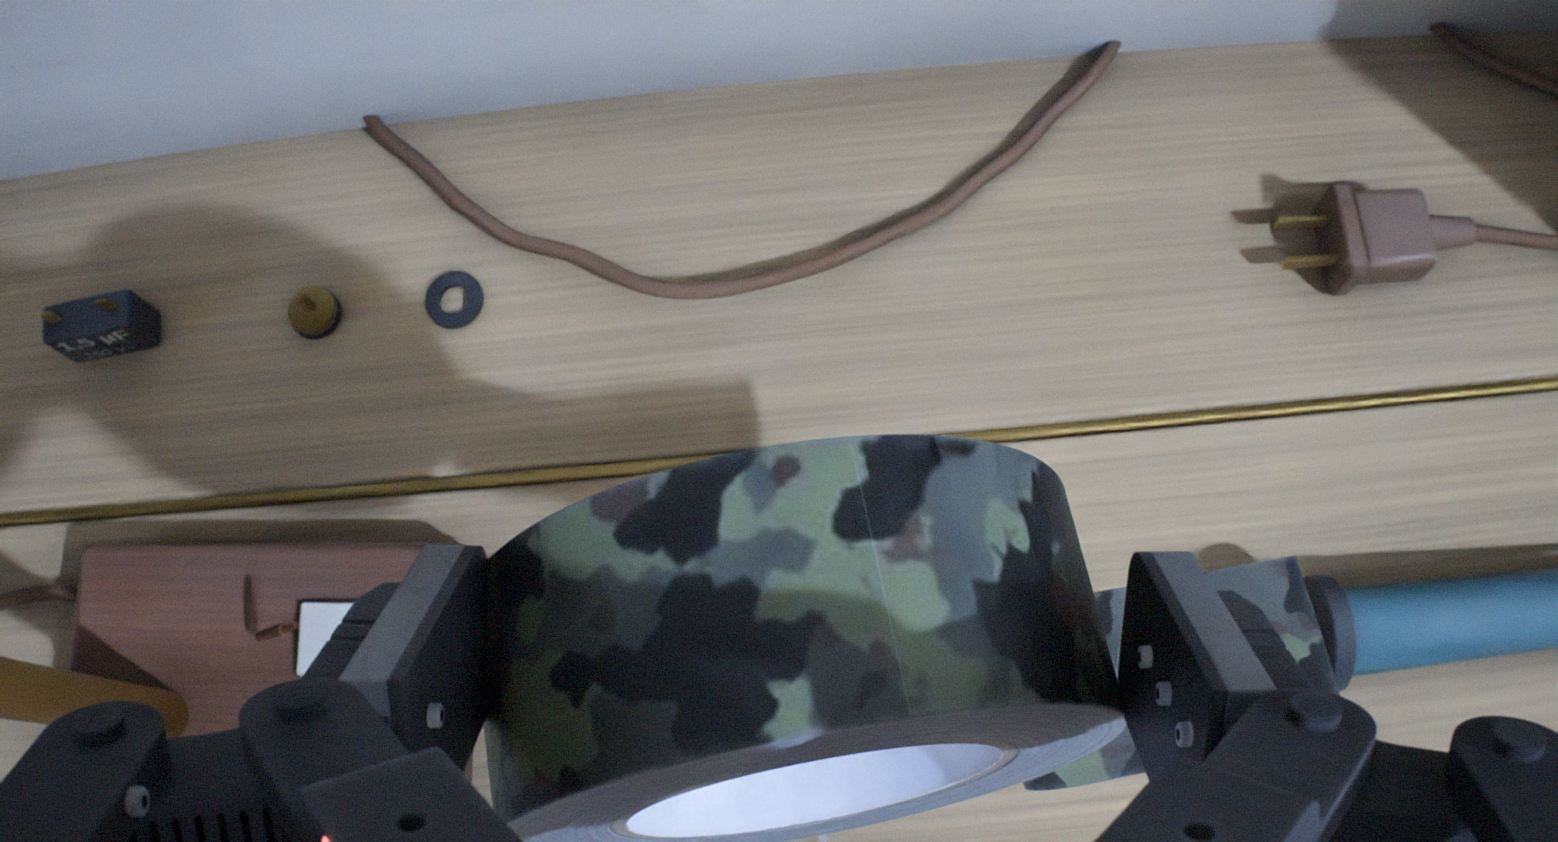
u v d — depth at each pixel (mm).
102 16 356
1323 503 377
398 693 131
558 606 153
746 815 197
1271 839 95
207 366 411
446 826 98
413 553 367
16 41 361
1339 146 408
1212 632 140
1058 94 419
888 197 412
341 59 392
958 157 415
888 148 417
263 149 432
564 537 155
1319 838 106
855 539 147
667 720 141
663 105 426
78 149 424
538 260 413
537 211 418
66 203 432
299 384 407
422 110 425
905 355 397
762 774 200
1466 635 337
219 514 397
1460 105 410
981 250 405
